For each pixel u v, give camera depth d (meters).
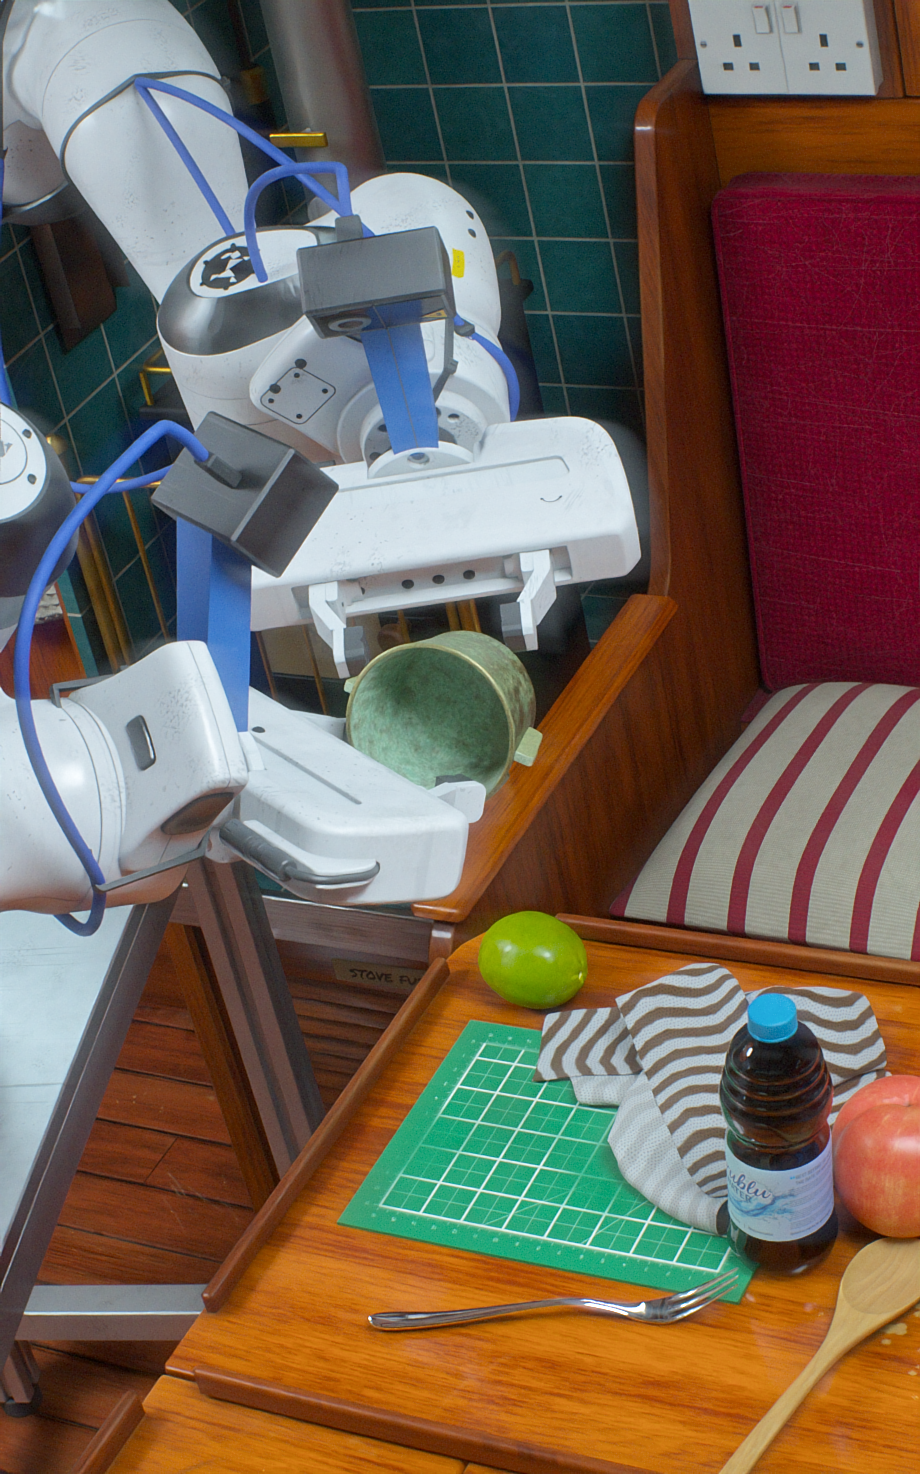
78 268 2.073
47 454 1.033
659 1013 1.526
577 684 2.082
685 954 1.623
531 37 2.283
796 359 2.168
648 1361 1.355
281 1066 2.116
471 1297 1.418
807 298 2.135
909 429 2.145
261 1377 1.397
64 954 1.767
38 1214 1.603
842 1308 1.334
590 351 2.453
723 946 1.603
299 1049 2.137
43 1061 1.678
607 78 2.274
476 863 1.916
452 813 1.113
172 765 1.059
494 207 2.405
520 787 1.983
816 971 1.586
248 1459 1.351
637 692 2.139
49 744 1.068
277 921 2.245
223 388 1.389
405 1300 1.426
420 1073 1.579
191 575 1.109
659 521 2.168
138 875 1.075
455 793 1.172
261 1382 1.367
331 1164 1.528
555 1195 1.467
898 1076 1.390
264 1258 1.473
